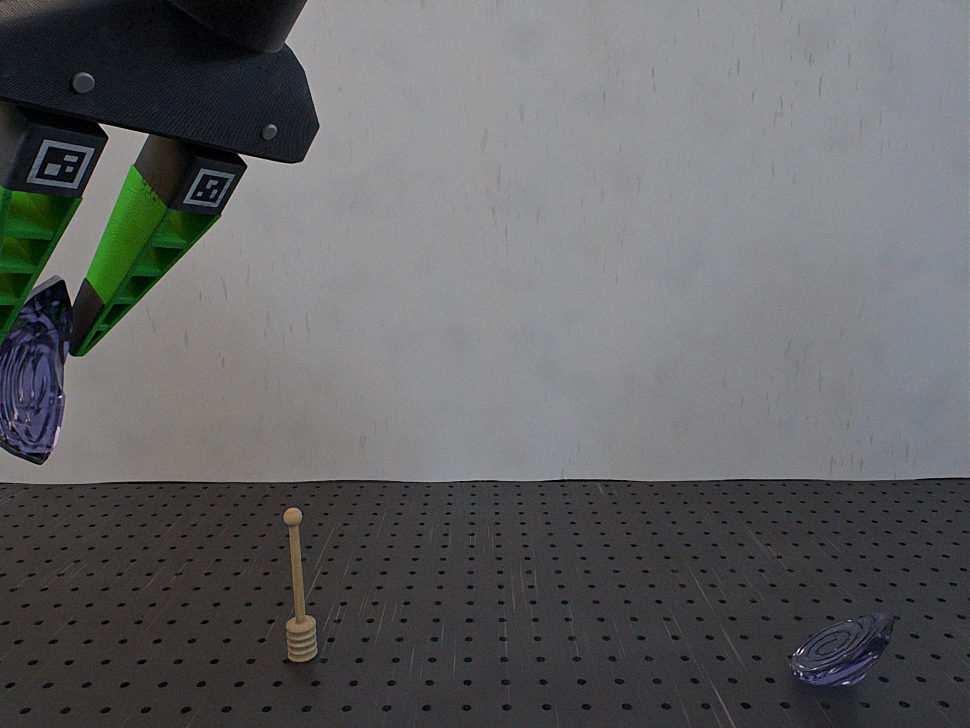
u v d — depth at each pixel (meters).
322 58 0.745
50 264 0.785
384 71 0.746
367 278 0.794
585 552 0.667
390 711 0.457
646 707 0.460
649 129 0.759
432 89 0.752
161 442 0.834
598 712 0.456
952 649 0.520
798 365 0.817
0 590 0.603
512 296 0.795
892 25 0.739
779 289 0.799
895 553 0.665
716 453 0.838
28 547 0.679
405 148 0.762
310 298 0.800
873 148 0.764
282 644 0.527
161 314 0.799
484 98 0.751
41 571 0.634
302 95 0.248
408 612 0.569
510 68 0.744
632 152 0.765
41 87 0.185
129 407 0.824
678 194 0.775
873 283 0.794
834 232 0.783
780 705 0.465
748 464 0.844
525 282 0.792
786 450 0.840
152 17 0.191
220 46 0.212
